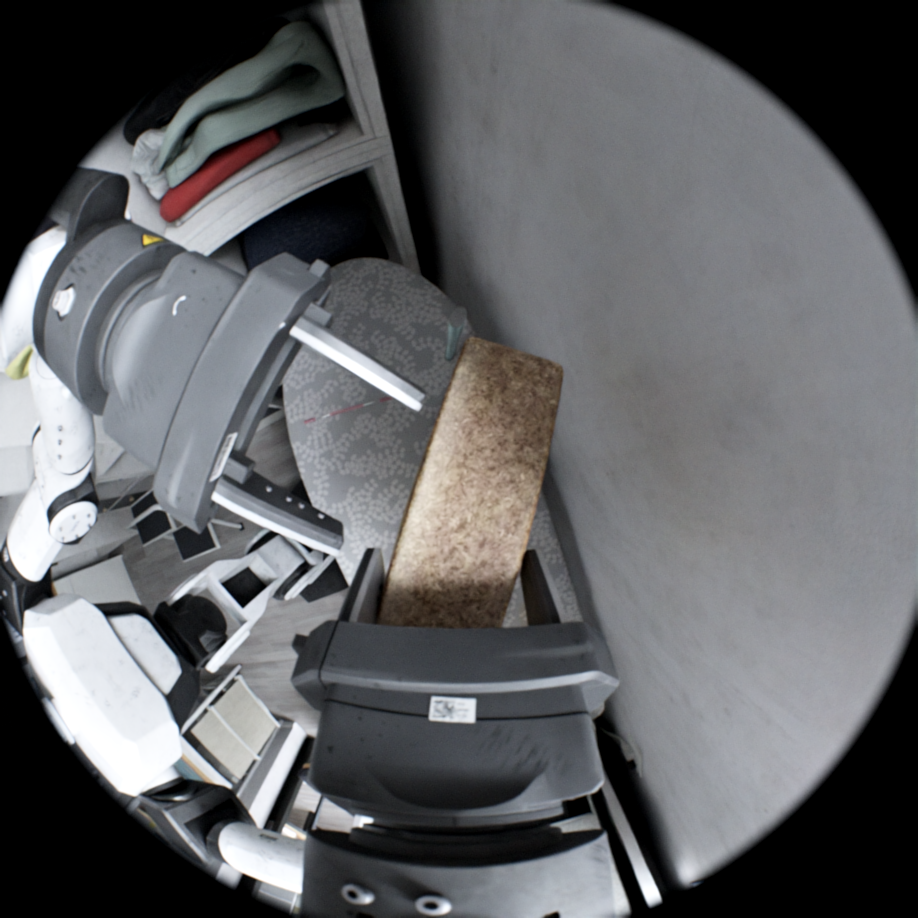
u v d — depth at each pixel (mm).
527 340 381
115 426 70
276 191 264
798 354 63
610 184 112
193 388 81
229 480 106
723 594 147
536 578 139
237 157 181
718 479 138
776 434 87
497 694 78
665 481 197
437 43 96
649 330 154
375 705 73
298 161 233
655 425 188
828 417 56
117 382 66
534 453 162
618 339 191
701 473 153
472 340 174
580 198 143
